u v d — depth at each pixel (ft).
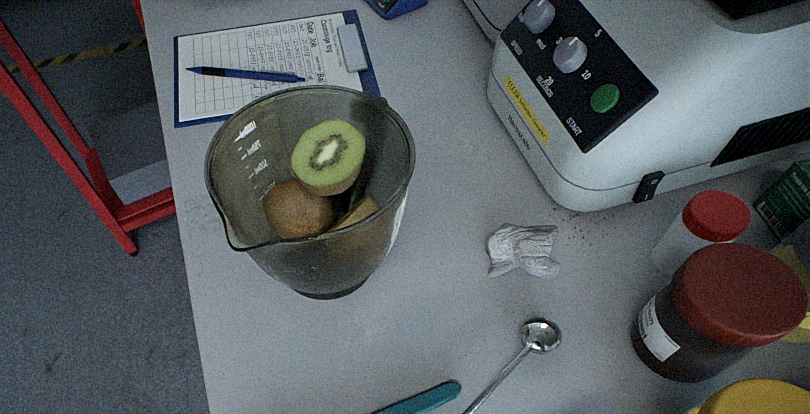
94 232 5.401
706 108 1.174
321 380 1.295
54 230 5.442
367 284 1.421
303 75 1.829
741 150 1.350
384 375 1.292
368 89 1.783
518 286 1.392
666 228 1.455
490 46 1.871
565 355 1.291
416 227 1.504
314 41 1.917
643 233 1.452
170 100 1.826
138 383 4.562
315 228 1.302
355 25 1.915
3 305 5.029
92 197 4.438
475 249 1.456
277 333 1.364
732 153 1.350
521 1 1.649
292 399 1.276
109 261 5.212
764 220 1.443
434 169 1.606
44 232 5.436
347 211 1.362
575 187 1.359
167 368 4.616
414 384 1.277
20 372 4.676
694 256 1.084
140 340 4.765
